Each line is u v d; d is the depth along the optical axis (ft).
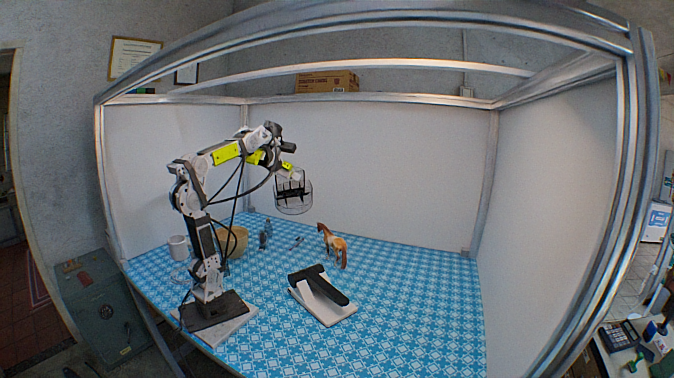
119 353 2.862
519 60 3.850
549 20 0.410
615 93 0.501
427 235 3.703
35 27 1.468
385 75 5.185
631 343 0.698
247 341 1.839
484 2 0.487
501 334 1.431
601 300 0.445
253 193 5.037
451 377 1.417
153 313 4.181
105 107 2.193
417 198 3.670
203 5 5.479
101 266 3.243
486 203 3.112
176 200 1.663
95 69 3.267
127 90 1.569
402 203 3.785
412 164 3.608
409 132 3.534
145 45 4.281
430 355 1.700
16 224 4.642
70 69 2.678
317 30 0.815
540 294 1.047
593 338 1.136
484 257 2.780
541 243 1.229
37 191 2.359
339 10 0.669
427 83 4.848
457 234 3.493
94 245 3.719
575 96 0.869
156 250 3.114
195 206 1.743
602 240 0.490
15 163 1.787
